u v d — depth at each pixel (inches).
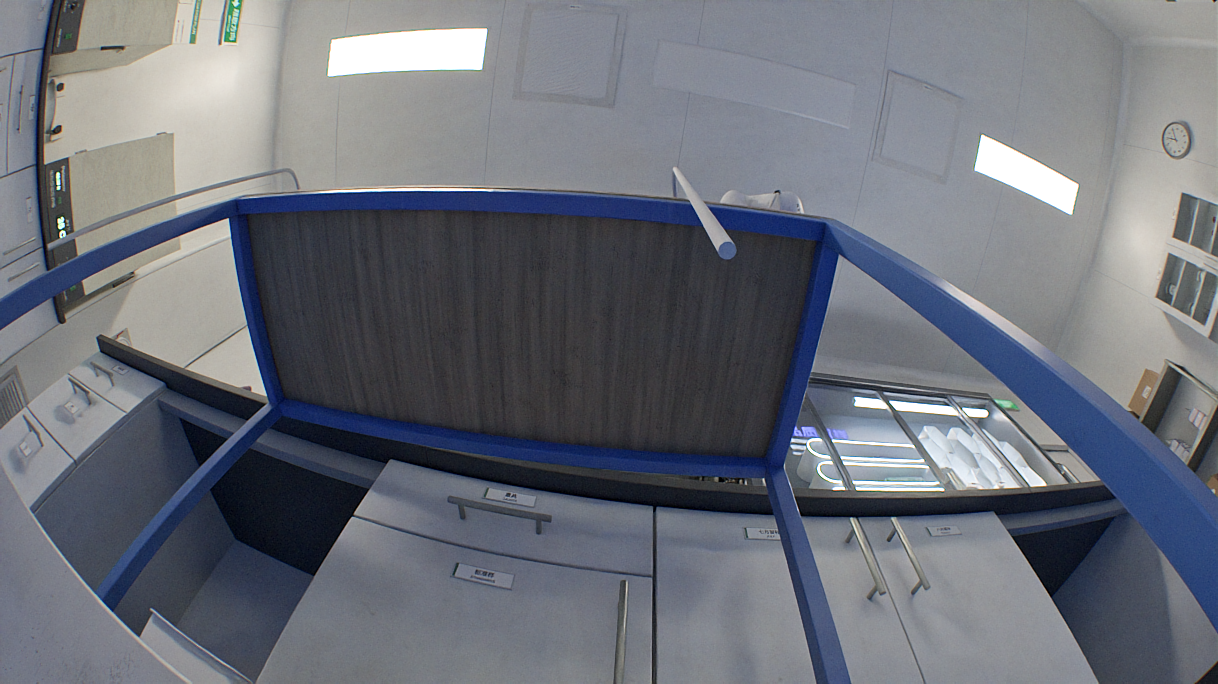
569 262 22.18
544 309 23.19
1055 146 91.68
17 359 19.41
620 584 22.09
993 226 102.97
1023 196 98.77
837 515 31.04
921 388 92.83
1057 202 98.05
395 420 26.19
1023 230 102.76
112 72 32.97
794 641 20.98
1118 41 72.89
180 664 12.57
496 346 24.08
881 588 22.72
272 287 22.67
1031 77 84.53
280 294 22.87
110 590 8.20
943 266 108.32
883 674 18.60
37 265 19.63
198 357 71.07
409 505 25.81
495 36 87.69
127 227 39.49
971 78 87.26
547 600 21.91
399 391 25.43
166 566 24.46
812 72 90.11
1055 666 16.33
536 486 29.87
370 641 16.69
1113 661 25.66
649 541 27.12
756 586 24.59
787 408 24.28
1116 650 26.11
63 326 31.00
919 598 23.58
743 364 24.34
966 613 21.99
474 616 19.94
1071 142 90.42
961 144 94.73
